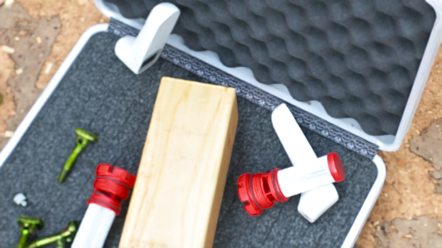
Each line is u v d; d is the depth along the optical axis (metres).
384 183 1.088
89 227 0.972
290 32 0.949
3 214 1.017
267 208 1.021
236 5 0.951
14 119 1.116
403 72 0.911
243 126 1.060
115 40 1.102
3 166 1.039
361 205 1.024
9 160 1.042
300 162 1.008
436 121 1.120
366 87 0.960
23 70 1.142
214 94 0.979
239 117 1.064
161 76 1.084
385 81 0.935
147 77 1.083
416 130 1.115
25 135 1.054
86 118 1.062
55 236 0.990
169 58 1.088
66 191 1.027
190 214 0.918
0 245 1.003
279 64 1.025
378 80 0.940
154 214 0.916
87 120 1.061
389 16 0.847
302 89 1.042
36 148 1.047
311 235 1.010
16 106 1.123
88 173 1.036
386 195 1.082
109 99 1.072
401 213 1.074
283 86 1.073
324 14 0.887
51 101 1.070
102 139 1.052
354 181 1.035
